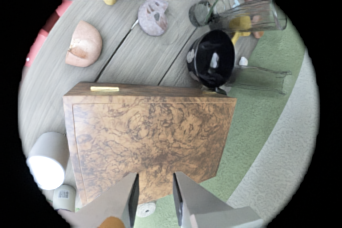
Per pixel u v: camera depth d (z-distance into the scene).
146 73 0.339
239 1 0.409
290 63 0.388
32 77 0.224
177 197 0.075
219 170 0.410
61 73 0.251
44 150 0.207
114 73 0.303
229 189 0.360
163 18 0.297
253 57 0.515
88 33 0.223
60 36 0.230
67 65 0.252
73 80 0.266
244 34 0.394
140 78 0.335
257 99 0.427
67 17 0.224
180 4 0.323
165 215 0.462
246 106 0.446
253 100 0.436
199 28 0.370
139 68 0.327
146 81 0.345
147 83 0.348
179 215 0.068
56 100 0.260
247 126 0.412
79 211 0.051
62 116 0.275
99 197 0.064
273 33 0.487
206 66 0.401
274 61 0.437
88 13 0.240
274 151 0.324
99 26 0.259
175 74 0.378
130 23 0.285
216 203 0.060
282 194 0.261
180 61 0.374
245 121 0.424
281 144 0.318
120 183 0.080
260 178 0.318
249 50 0.501
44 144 0.222
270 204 0.270
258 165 0.337
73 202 0.288
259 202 0.291
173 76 0.377
